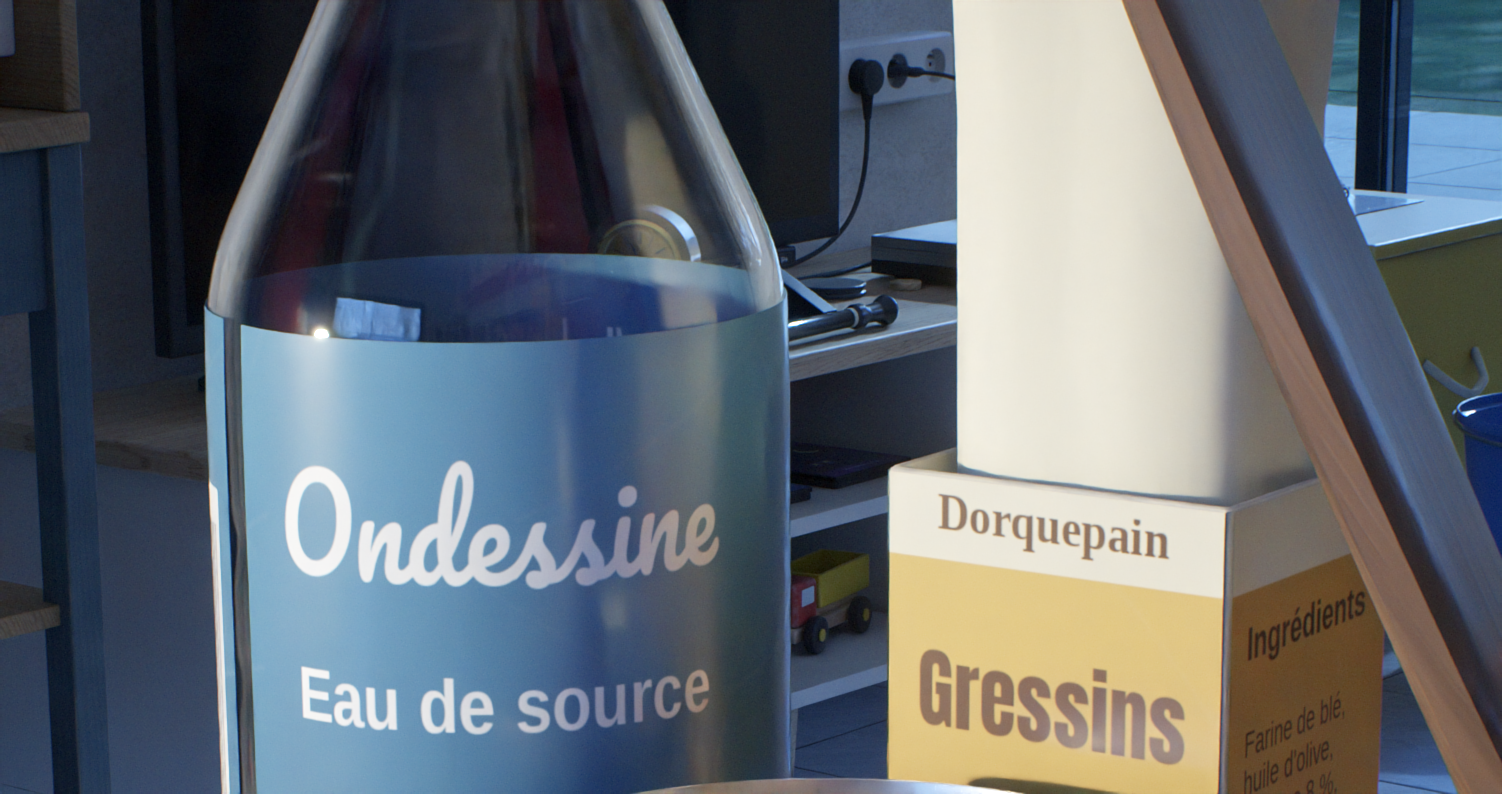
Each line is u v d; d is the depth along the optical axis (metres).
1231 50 0.353
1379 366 0.351
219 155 3.749
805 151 4.376
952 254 4.485
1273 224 0.338
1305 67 0.513
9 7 3.356
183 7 3.687
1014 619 0.530
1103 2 0.506
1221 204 0.336
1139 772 0.524
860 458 4.447
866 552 4.567
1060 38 0.512
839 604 4.468
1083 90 0.512
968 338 0.533
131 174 3.957
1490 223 5.086
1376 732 0.548
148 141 3.707
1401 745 4.491
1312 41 0.513
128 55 3.930
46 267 3.365
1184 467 0.517
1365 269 0.367
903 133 4.844
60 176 3.348
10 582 3.527
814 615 4.395
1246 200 0.336
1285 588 0.522
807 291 4.298
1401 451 0.343
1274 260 0.335
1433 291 5.034
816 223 4.411
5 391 3.884
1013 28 0.515
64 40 3.333
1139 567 0.517
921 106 4.862
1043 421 0.526
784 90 4.333
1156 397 0.516
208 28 3.714
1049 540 0.524
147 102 3.697
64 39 3.333
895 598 0.540
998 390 0.529
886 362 4.493
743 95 4.285
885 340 4.197
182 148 3.714
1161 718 0.520
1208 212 0.338
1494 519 4.891
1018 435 0.528
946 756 0.541
